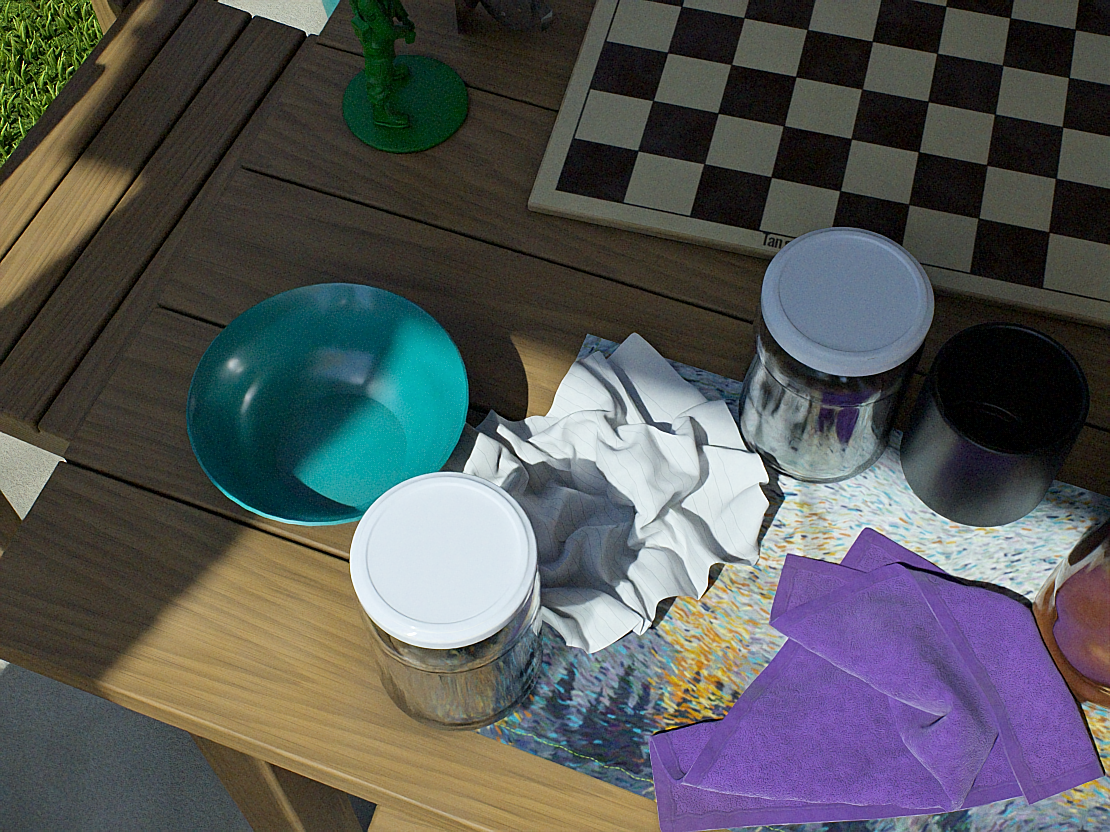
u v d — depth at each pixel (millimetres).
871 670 782
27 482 1712
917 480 827
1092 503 854
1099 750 784
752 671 807
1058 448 763
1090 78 998
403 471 861
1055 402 816
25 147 1371
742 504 833
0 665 1605
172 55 1423
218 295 932
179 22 1449
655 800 774
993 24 1023
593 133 981
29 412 1235
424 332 853
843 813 767
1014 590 828
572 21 1040
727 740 776
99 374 1252
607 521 850
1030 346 805
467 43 1031
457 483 713
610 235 950
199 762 1551
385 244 949
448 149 986
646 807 773
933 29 1021
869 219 944
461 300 928
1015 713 779
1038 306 911
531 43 1030
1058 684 781
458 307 925
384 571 693
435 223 958
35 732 1568
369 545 699
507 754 788
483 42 1031
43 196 1344
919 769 771
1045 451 761
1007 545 842
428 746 790
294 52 1429
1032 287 917
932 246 933
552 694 802
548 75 1016
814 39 1018
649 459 828
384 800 791
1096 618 733
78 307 1285
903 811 767
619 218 947
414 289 932
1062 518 849
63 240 1319
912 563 833
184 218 1330
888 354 747
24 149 1370
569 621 818
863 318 757
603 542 822
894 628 792
